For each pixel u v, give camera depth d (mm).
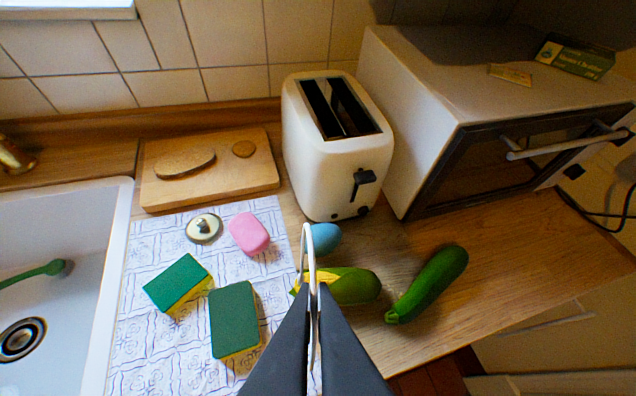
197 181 524
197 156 546
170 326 382
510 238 544
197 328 384
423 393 1107
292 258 466
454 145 349
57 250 630
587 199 612
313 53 615
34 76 487
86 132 567
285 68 622
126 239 457
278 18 535
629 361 594
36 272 594
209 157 549
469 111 349
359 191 451
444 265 435
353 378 86
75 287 617
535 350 814
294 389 83
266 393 81
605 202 581
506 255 517
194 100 615
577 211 612
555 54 459
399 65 423
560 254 532
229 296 386
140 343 366
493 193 544
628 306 577
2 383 501
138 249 447
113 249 454
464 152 364
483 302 454
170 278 401
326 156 375
